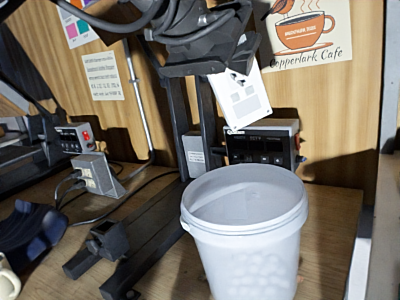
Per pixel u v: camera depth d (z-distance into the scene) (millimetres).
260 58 754
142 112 1083
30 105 1627
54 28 1205
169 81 801
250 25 733
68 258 676
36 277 628
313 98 719
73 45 1177
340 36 627
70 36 1164
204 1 289
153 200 816
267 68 755
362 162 714
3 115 1232
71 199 977
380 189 504
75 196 1015
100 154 892
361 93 651
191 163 887
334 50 646
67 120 1453
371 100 645
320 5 623
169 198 810
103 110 1242
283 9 671
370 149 690
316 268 511
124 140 1244
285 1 661
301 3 643
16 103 1086
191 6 278
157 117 1069
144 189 965
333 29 629
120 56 1048
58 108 1456
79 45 1154
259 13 707
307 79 708
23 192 1148
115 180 930
